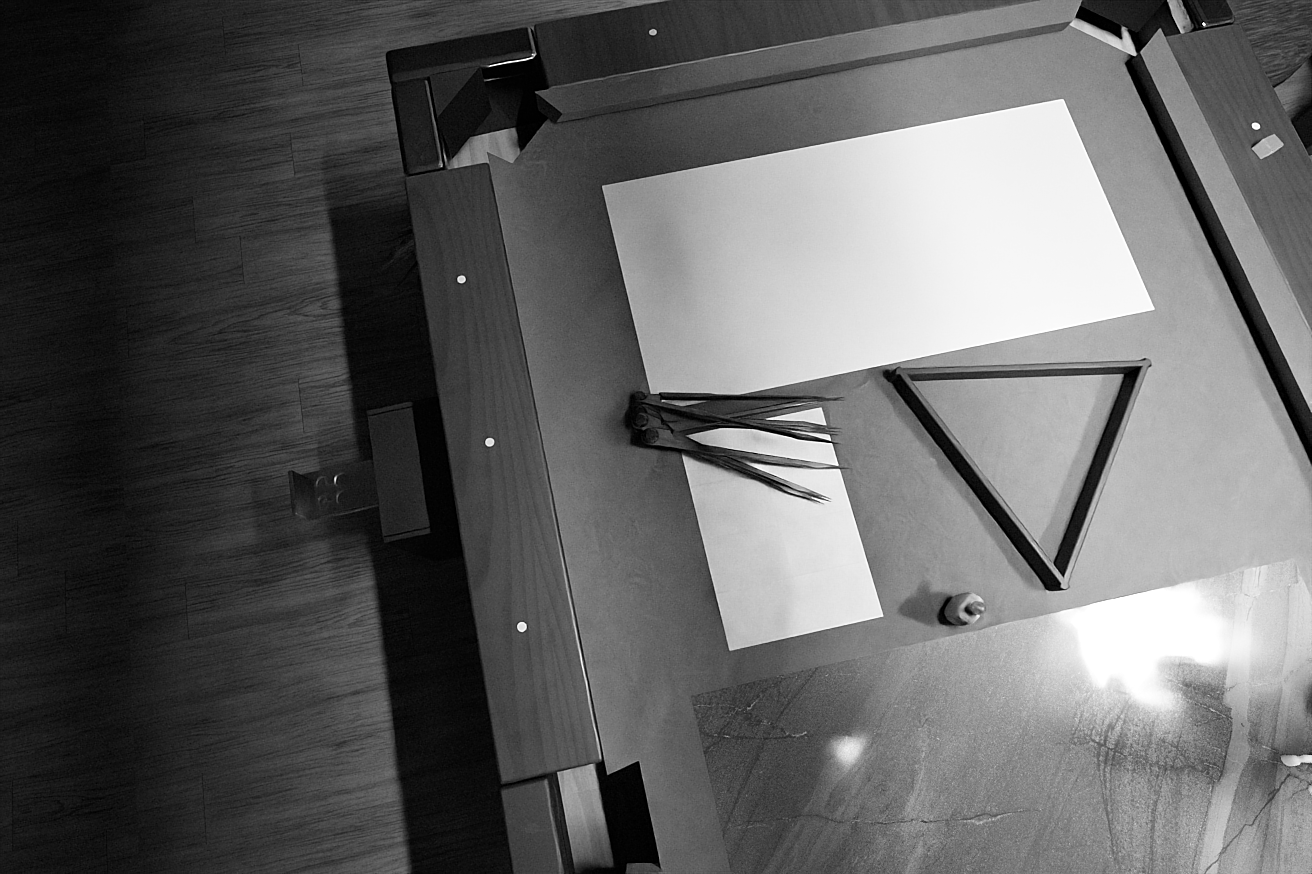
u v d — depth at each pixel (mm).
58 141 1961
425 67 1063
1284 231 1000
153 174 1936
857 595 914
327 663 1622
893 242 1038
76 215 1905
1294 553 929
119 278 1859
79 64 2024
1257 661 895
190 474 1730
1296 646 899
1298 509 943
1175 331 1005
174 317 1832
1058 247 1037
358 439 1752
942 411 976
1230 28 1085
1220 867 837
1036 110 1094
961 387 984
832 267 1028
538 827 809
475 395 938
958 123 1089
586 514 903
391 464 1079
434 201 1009
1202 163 1030
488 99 1133
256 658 1625
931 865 837
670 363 992
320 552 1684
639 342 999
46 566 1675
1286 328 966
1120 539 933
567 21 1087
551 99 1054
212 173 1937
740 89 1104
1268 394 982
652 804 854
